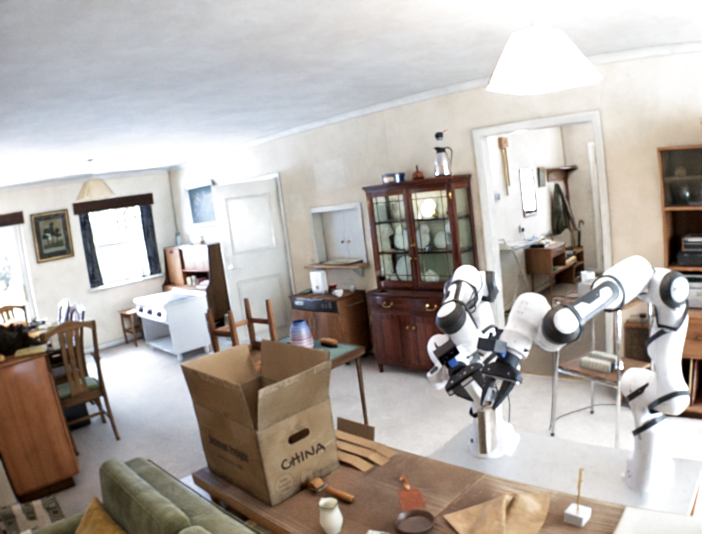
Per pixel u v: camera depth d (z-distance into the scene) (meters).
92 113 3.194
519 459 1.785
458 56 3.148
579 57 1.779
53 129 3.374
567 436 3.073
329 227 5.662
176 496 1.507
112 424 3.817
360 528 1.362
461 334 1.550
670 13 2.191
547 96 3.598
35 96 2.457
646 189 3.247
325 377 1.629
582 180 7.828
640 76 3.085
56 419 2.987
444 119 4.256
